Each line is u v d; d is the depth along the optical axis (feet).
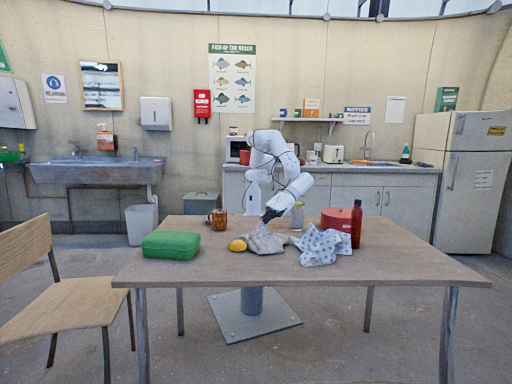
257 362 5.100
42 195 10.585
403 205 9.334
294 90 10.299
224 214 4.653
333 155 9.604
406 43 10.179
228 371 4.899
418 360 5.292
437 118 9.446
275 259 3.707
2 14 9.500
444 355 3.718
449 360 3.703
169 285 3.147
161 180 10.694
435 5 10.747
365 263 3.659
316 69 10.197
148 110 9.768
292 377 4.810
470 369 5.299
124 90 10.013
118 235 10.940
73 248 9.697
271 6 10.412
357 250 4.054
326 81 10.295
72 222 10.838
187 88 10.103
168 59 9.888
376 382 3.039
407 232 4.830
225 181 8.886
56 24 9.548
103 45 9.703
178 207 10.930
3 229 10.764
